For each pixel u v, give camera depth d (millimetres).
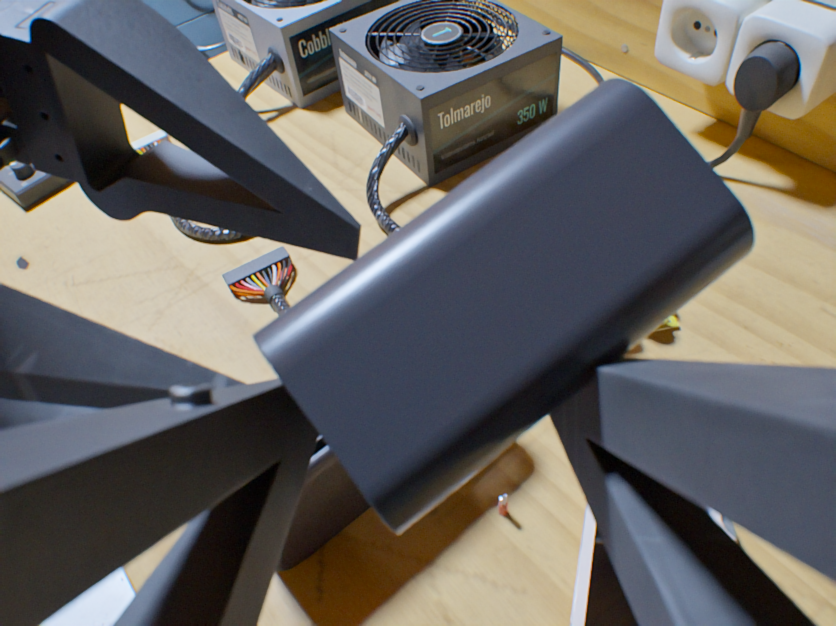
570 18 658
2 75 144
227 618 68
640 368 72
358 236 140
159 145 164
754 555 344
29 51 137
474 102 532
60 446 51
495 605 341
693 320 447
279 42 619
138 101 135
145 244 554
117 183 158
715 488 52
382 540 370
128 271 535
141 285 522
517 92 552
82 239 567
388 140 537
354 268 79
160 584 71
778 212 505
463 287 76
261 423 80
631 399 67
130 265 539
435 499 75
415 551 364
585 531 345
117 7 137
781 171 535
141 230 567
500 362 75
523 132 587
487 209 78
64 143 155
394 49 580
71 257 553
